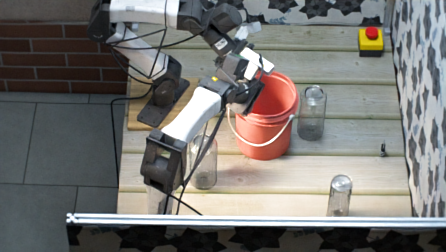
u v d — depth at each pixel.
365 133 3.316
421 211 3.042
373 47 3.485
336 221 2.065
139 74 3.454
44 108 4.407
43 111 4.397
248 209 3.131
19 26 4.195
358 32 3.589
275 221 2.064
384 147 3.236
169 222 2.053
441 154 2.776
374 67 3.490
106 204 4.112
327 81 3.448
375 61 3.507
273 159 3.247
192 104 2.752
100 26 3.088
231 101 2.840
